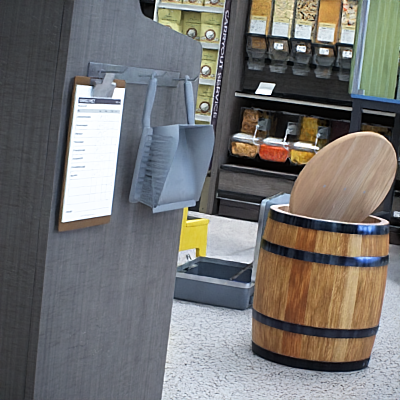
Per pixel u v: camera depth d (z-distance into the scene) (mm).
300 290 3329
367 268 3344
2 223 2199
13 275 2197
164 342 2823
